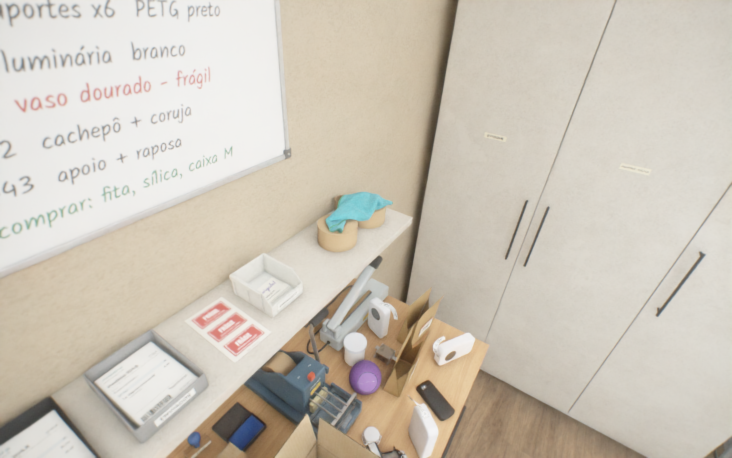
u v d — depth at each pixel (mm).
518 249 1600
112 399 592
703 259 1229
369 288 1349
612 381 1632
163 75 577
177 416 592
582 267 1475
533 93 1292
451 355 1137
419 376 1113
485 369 2051
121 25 506
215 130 694
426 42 1330
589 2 1097
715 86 1026
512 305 1752
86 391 620
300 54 822
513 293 1718
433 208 1756
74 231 548
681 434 1560
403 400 1044
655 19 1034
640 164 1208
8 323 524
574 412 1832
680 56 1039
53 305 567
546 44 1205
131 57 530
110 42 502
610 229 1351
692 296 1298
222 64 658
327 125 1001
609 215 1331
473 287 1836
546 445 1802
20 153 462
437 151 1607
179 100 614
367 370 1023
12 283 511
